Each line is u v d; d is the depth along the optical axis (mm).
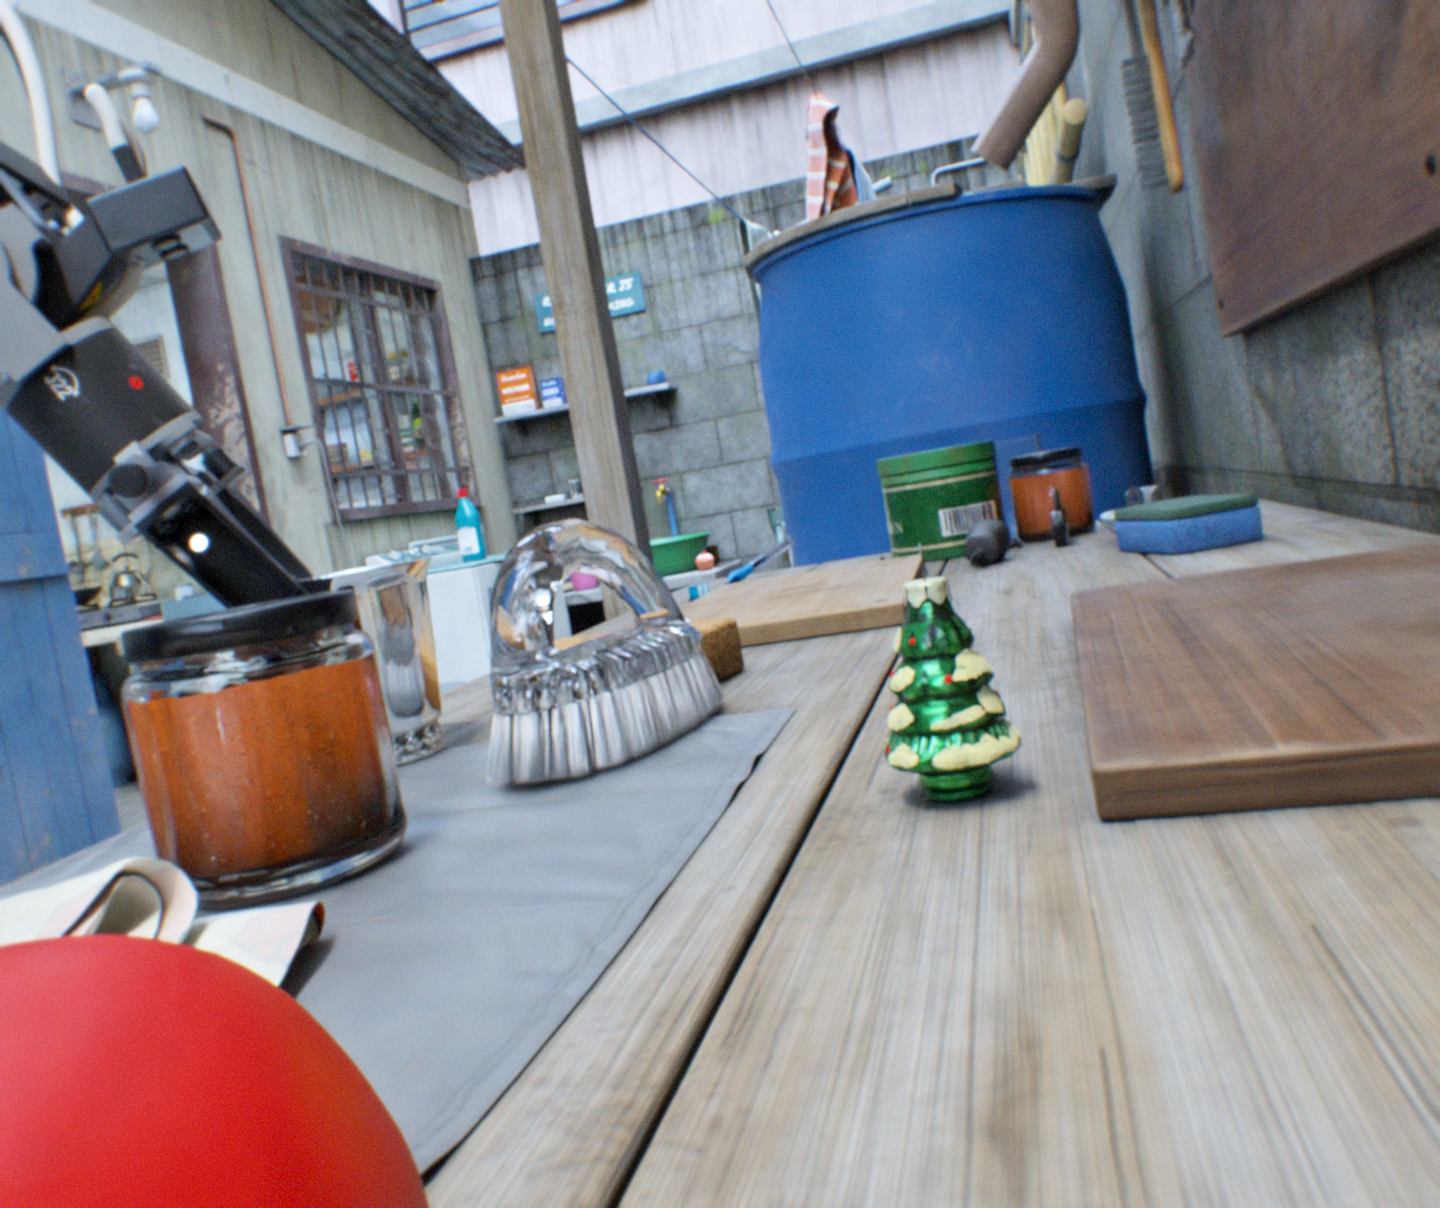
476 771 467
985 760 305
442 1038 221
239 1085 84
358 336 4573
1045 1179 149
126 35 3402
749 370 5194
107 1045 81
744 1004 214
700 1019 215
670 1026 211
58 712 2727
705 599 931
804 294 1628
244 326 3744
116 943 94
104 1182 72
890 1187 153
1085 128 2260
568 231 1457
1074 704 408
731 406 5232
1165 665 379
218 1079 83
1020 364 1523
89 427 467
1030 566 892
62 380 463
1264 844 249
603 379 1467
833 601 749
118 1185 72
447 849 356
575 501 5330
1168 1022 182
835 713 464
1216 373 1303
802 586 897
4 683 2553
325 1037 99
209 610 3924
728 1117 177
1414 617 387
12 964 89
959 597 774
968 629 314
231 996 92
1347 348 810
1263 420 1105
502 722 417
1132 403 1608
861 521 1606
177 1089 80
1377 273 726
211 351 3650
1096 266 1589
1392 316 711
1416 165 582
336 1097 92
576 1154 174
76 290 477
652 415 5329
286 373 3929
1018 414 1519
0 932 264
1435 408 664
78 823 2733
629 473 1490
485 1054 211
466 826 377
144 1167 74
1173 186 1056
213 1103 81
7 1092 75
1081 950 213
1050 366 1533
